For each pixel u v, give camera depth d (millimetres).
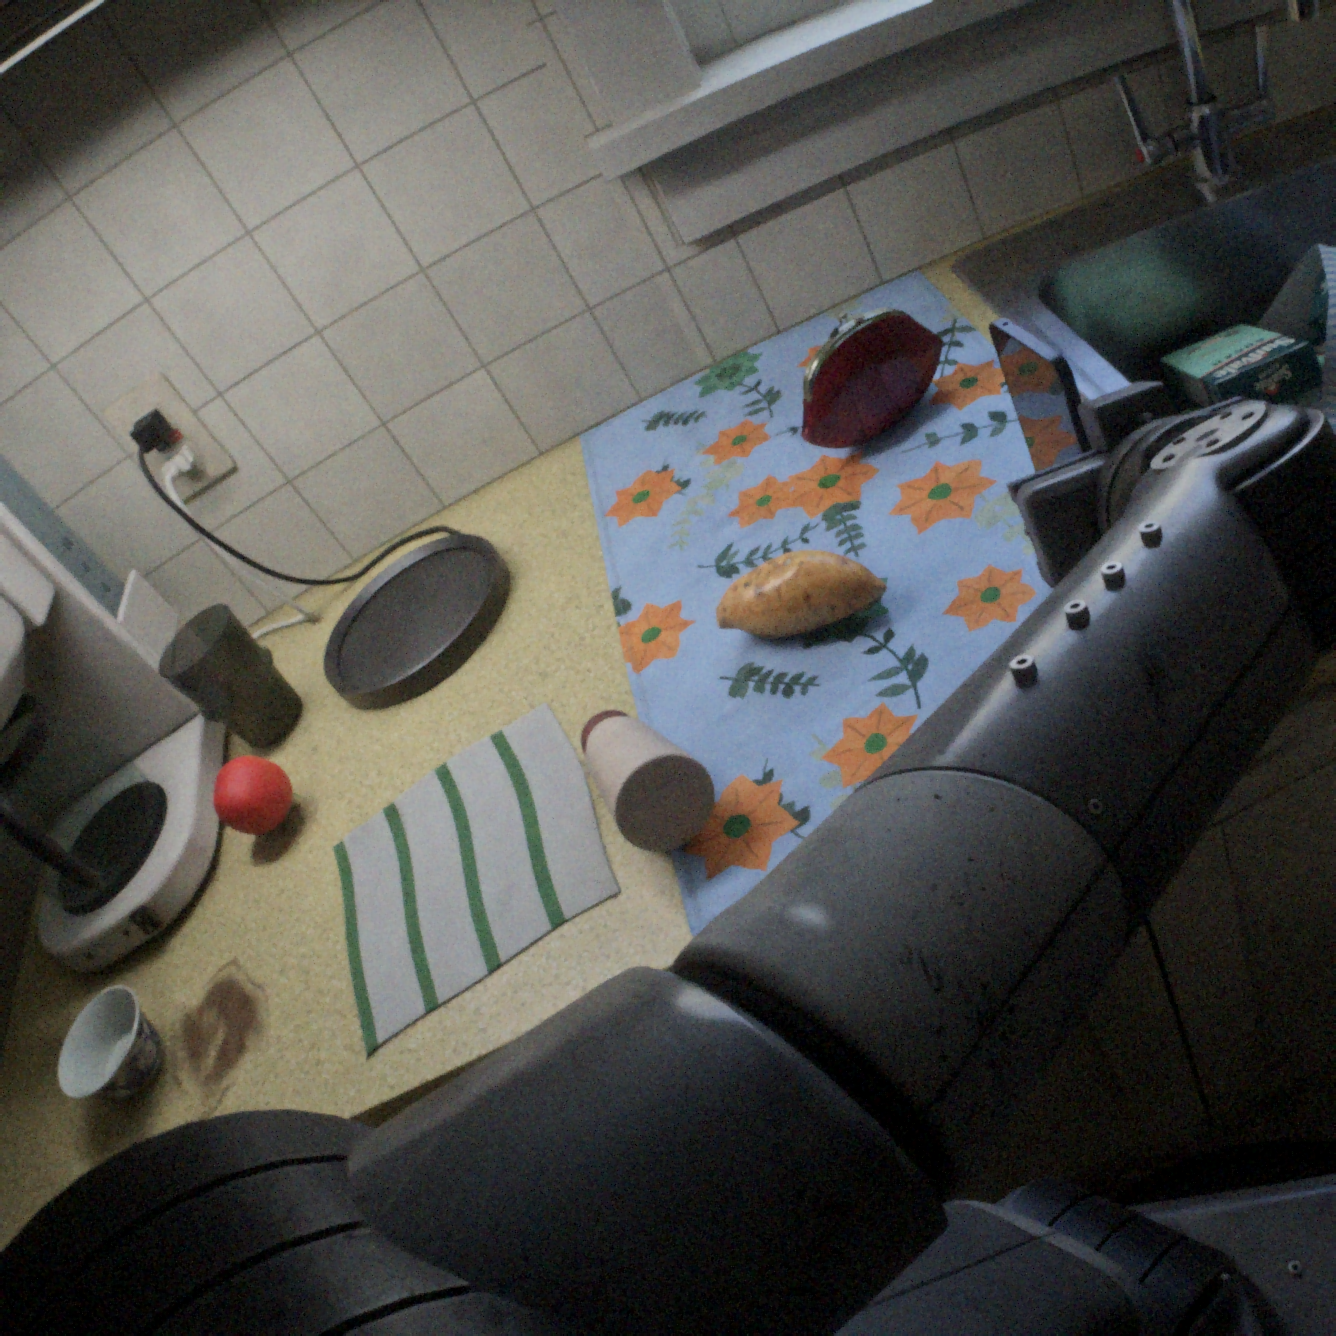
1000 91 938
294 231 802
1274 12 970
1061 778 240
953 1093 201
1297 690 307
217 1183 138
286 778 781
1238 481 317
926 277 1028
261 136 741
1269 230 1010
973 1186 1104
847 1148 179
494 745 780
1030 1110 1024
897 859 221
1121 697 256
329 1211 140
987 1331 281
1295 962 1019
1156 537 295
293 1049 657
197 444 876
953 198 1006
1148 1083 1060
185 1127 146
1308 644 306
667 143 842
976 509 786
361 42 727
